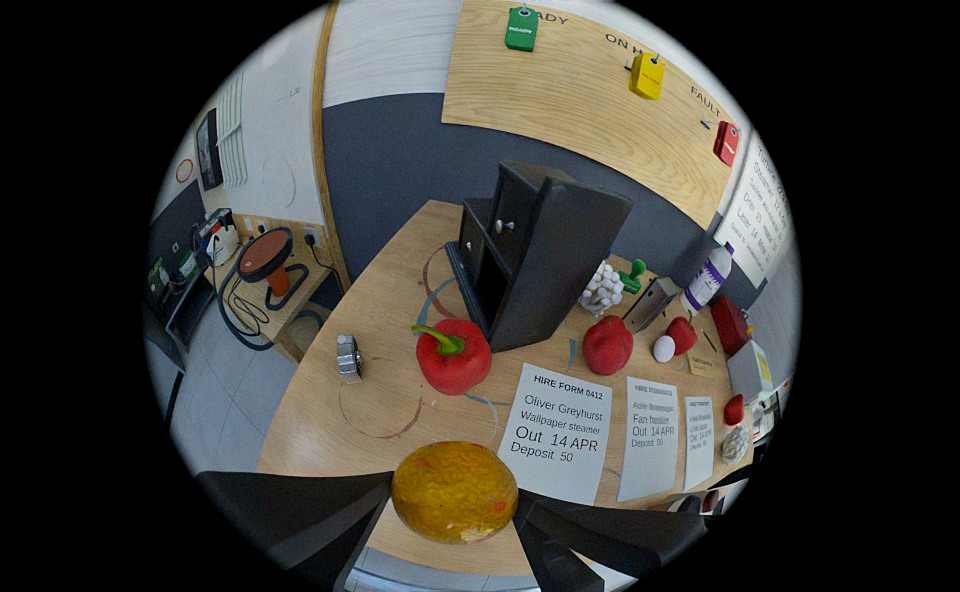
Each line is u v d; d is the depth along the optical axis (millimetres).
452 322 255
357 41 207
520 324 262
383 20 158
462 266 380
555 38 175
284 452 160
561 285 226
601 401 268
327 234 695
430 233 467
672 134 234
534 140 401
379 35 203
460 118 383
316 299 1206
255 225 739
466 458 58
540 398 268
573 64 218
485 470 55
